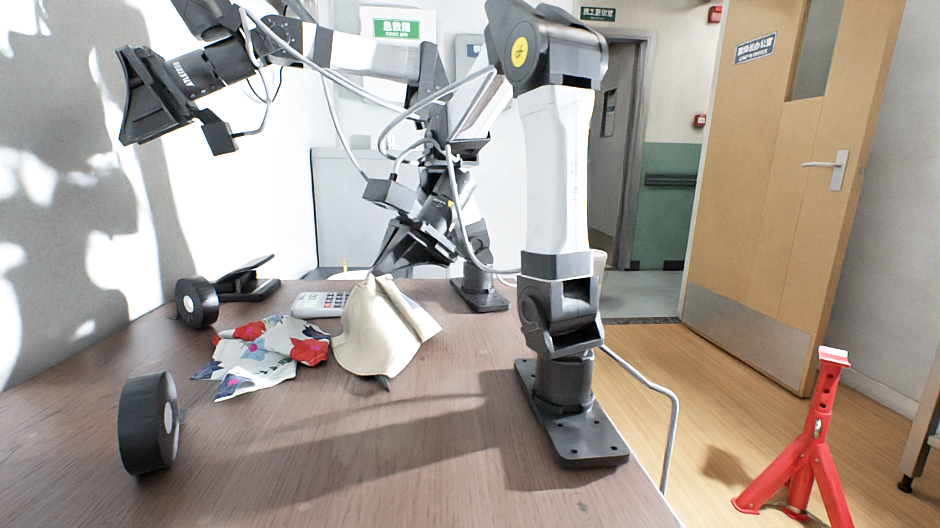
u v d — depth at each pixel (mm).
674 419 504
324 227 1798
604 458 381
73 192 592
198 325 660
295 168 1551
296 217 1560
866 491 1330
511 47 418
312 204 1768
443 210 621
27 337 524
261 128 645
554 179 416
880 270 1844
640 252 3972
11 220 505
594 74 417
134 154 713
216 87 608
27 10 526
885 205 1823
